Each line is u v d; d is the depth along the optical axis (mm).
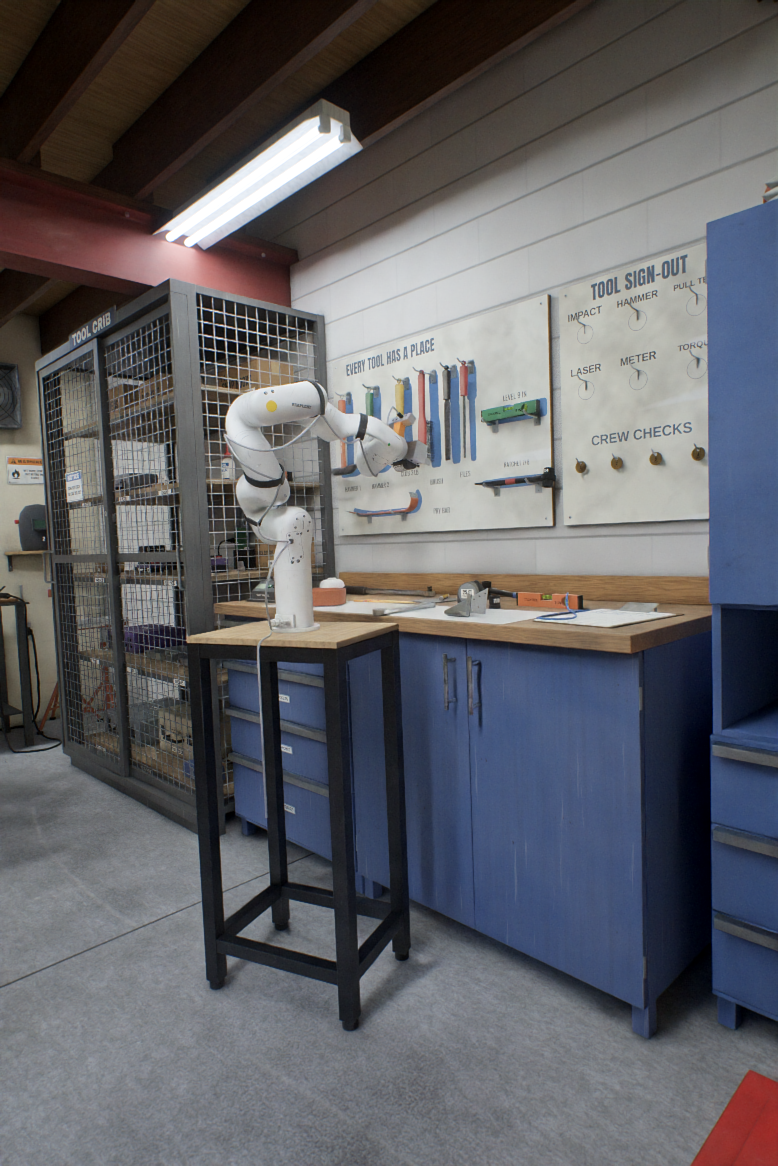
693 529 1982
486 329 2419
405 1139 1332
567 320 2194
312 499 3214
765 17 1759
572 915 1658
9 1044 1631
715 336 1481
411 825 2032
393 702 1841
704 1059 1503
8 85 2346
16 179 2376
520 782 1739
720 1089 1421
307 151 2270
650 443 2032
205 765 1756
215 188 2417
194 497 2643
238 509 3667
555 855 1680
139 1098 1456
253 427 1706
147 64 2271
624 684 1519
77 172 2903
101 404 3089
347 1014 1627
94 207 2589
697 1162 922
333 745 1587
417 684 1972
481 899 1860
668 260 1956
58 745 4112
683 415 1958
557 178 2205
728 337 1463
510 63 2296
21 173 2357
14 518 4594
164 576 2989
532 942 1749
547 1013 1666
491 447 2441
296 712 2401
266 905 1987
